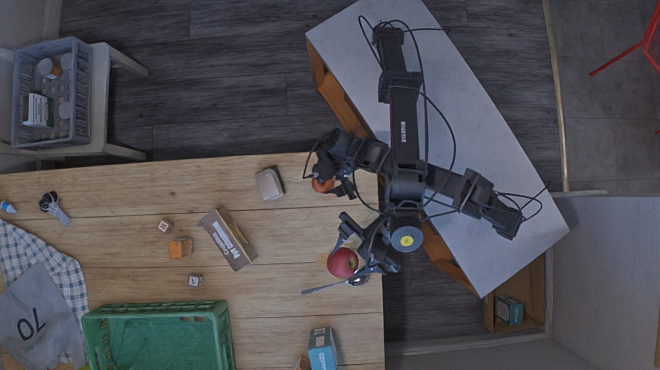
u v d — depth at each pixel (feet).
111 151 5.790
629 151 6.966
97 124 5.473
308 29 6.966
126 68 6.373
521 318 6.313
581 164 6.966
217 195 4.538
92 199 4.538
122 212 4.538
